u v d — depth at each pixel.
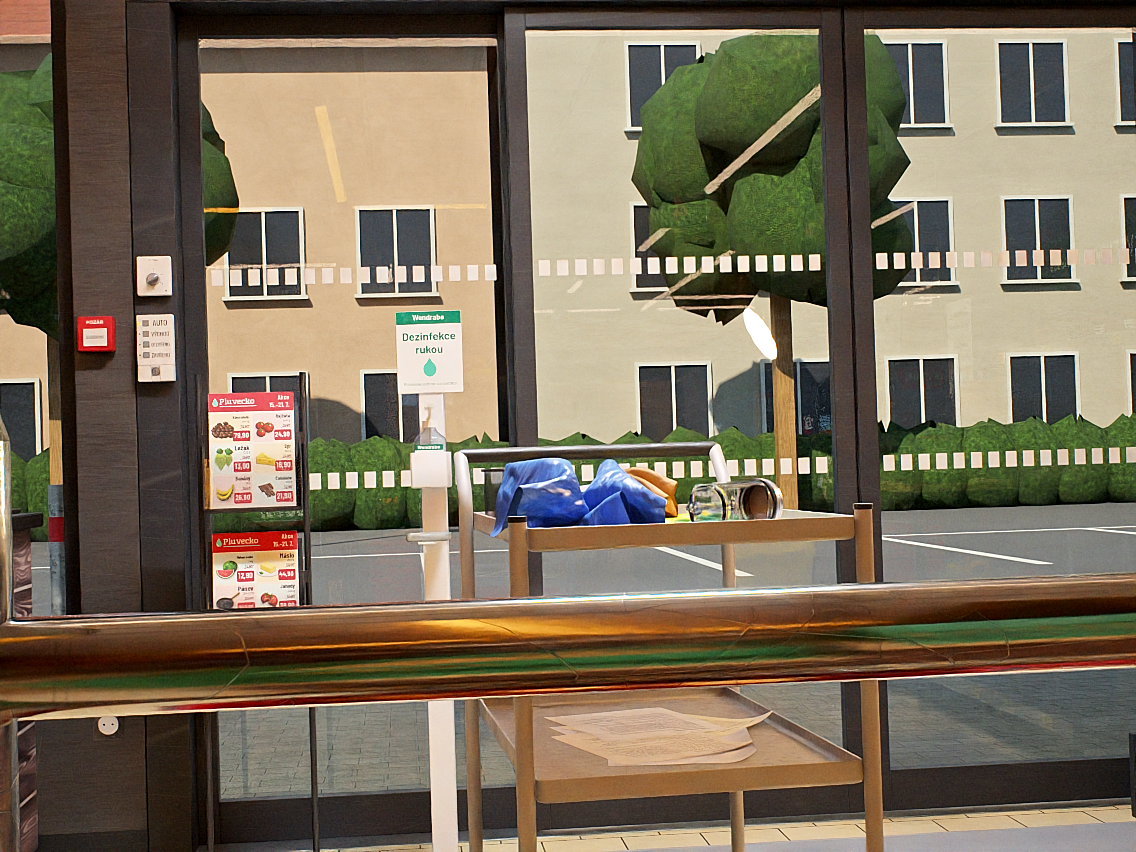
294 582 3.876
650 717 2.712
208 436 3.873
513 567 2.124
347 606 0.430
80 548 4.127
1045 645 0.439
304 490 3.912
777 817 4.367
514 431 4.366
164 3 4.179
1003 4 4.457
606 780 2.133
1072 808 4.379
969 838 4.047
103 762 4.121
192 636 0.417
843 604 0.436
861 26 4.406
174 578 4.150
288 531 3.902
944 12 4.431
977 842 4.011
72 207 4.143
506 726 2.680
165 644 0.416
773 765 2.274
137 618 0.422
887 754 4.369
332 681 0.420
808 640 0.431
